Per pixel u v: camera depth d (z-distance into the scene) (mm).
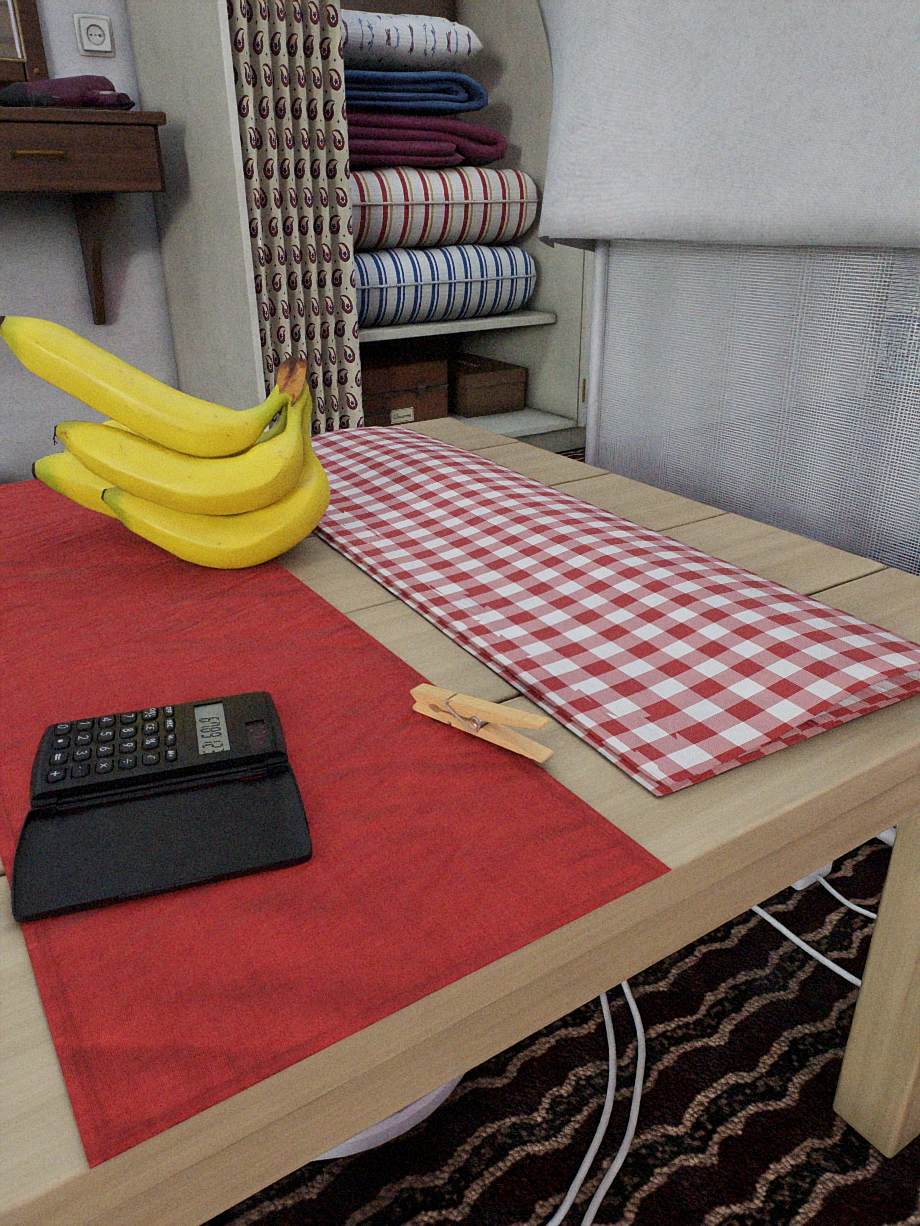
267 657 516
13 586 616
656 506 760
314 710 462
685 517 733
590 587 570
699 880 367
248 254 1871
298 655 518
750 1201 653
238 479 593
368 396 2324
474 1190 662
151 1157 258
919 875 595
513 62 2370
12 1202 239
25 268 2186
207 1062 275
